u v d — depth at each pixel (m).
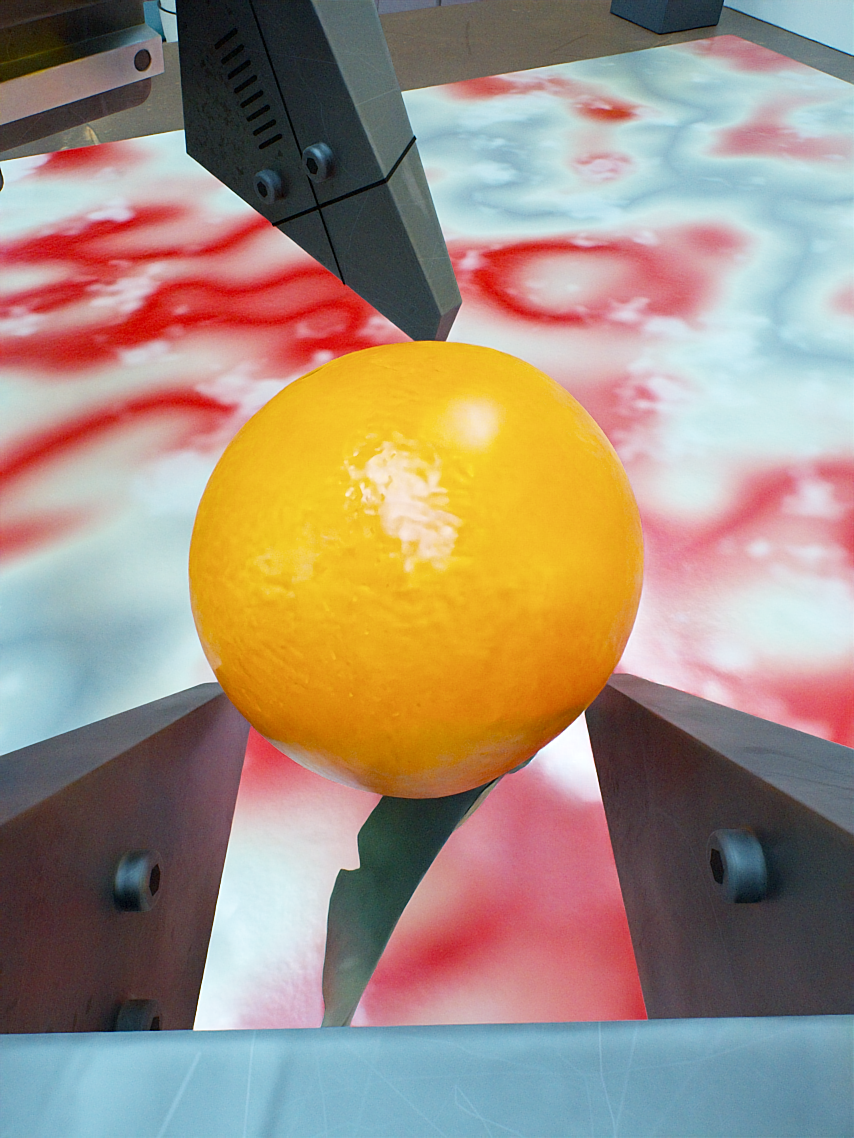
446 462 0.085
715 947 0.074
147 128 0.483
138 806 0.081
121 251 0.383
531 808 0.204
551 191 0.441
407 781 0.097
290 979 0.176
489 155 0.470
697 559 0.262
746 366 0.336
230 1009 0.172
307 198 0.147
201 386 0.315
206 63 0.143
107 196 0.420
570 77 0.562
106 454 0.287
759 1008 0.064
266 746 0.213
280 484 0.089
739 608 0.249
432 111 0.513
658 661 0.235
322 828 0.199
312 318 0.350
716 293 0.374
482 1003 0.174
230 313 0.350
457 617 0.084
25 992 0.058
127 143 0.466
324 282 0.370
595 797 0.206
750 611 0.248
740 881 0.062
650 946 0.096
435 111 0.513
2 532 0.261
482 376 0.094
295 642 0.087
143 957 0.081
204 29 0.138
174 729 0.093
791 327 0.357
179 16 0.140
